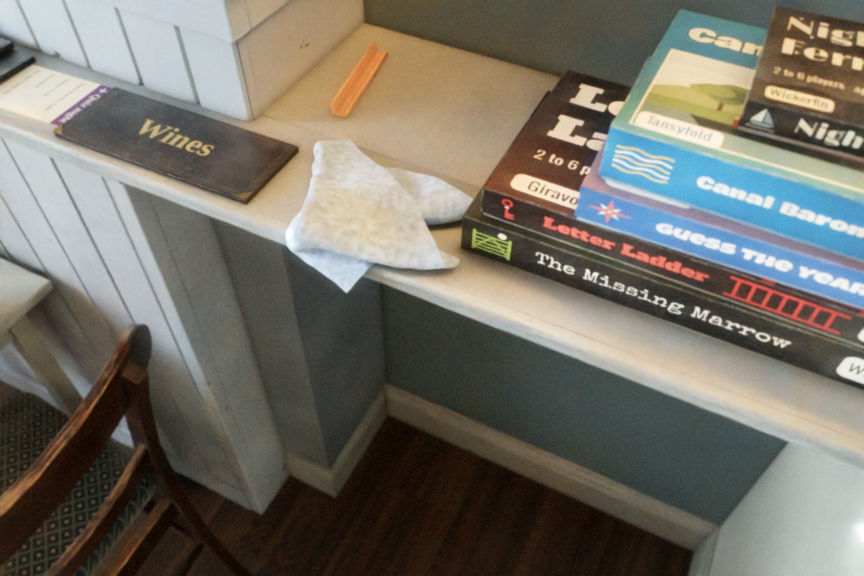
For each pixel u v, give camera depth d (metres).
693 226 0.627
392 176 0.832
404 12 1.068
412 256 0.748
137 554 1.307
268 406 1.603
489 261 0.775
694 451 1.493
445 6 1.029
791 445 1.311
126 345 1.022
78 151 0.889
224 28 0.819
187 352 1.267
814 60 0.625
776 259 0.613
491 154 0.899
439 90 0.992
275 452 1.728
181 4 0.824
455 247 0.788
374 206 0.781
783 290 0.629
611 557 1.735
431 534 1.765
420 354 1.722
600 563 1.725
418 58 1.047
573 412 1.597
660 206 0.633
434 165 0.883
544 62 1.019
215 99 0.934
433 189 0.809
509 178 0.722
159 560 1.711
